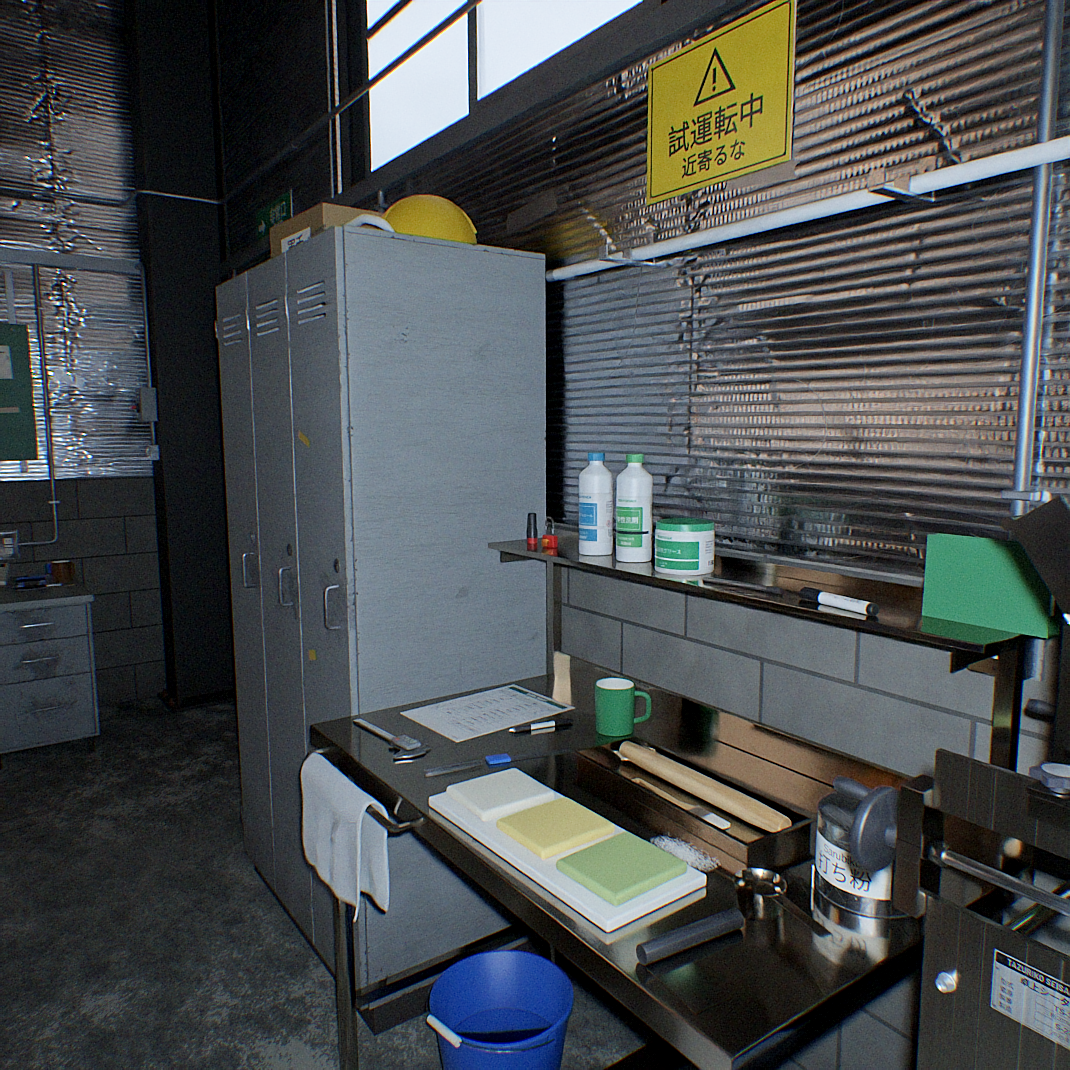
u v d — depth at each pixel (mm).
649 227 1789
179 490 4312
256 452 2281
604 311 1929
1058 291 1154
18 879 2684
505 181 2211
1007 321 1211
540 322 2054
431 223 2014
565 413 2078
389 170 2685
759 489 1603
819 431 1484
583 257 1975
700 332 1695
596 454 1716
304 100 3282
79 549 4225
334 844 1486
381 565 1871
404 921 2003
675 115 1698
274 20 3477
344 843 1452
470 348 1947
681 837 1243
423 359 1880
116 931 2405
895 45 1315
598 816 1242
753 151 1548
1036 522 589
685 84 1670
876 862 683
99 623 4313
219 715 4217
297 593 2099
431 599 1955
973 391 1259
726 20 1580
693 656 1782
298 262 1918
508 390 2020
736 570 1547
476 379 1965
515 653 2113
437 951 2067
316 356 1873
